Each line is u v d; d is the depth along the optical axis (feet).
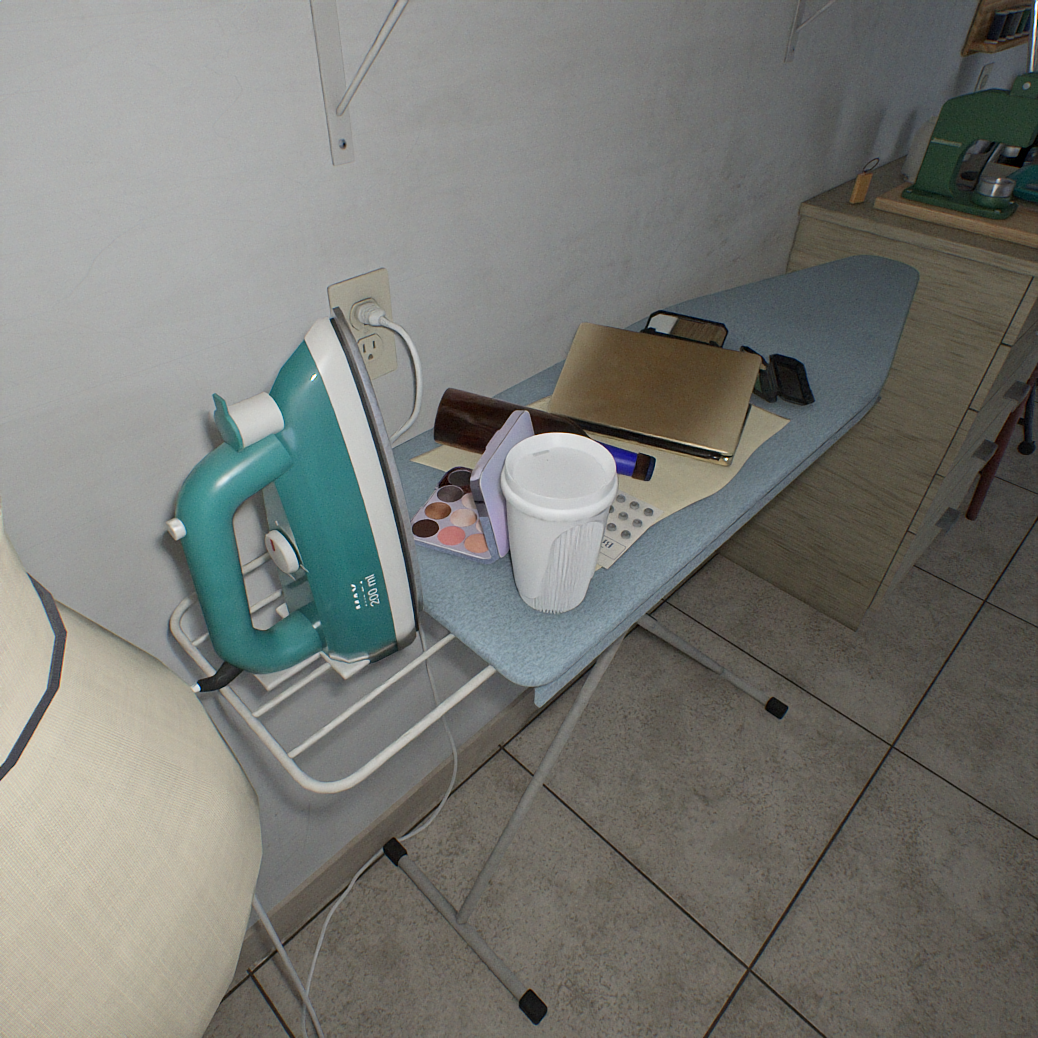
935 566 6.184
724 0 2.966
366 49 1.968
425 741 4.110
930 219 4.096
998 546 6.390
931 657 5.433
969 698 5.157
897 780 4.664
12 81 1.464
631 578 2.094
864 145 4.655
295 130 1.931
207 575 1.520
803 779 4.660
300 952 3.853
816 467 5.177
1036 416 8.038
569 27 2.444
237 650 1.677
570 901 4.071
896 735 4.918
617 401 2.599
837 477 5.095
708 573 6.078
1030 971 3.835
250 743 2.992
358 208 2.182
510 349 3.019
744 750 4.814
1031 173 4.776
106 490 2.020
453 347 2.765
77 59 1.523
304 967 3.799
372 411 1.562
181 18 1.624
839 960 3.863
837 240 4.350
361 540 1.666
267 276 2.070
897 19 4.165
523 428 2.145
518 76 2.385
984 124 3.863
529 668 1.844
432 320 2.619
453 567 2.118
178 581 2.344
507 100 2.398
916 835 4.390
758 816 4.467
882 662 5.391
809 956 3.875
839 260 3.993
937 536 6.479
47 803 0.819
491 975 3.785
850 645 5.510
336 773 3.584
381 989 3.728
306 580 1.703
